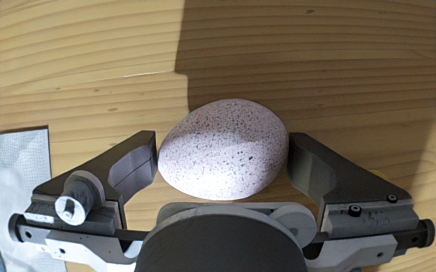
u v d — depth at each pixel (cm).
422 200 22.9
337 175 14.3
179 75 22.9
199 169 17.1
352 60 23.6
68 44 22.8
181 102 22.8
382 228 11.2
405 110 23.4
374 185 13.3
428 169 23.2
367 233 11.3
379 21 24.0
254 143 16.9
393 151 23.1
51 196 12.0
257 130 17.1
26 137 21.9
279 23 23.5
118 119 22.5
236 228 8.4
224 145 16.7
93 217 11.3
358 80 23.4
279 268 7.4
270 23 23.5
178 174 17.8
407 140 23.3
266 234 8.5
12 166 21.7
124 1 23.2
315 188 16.6
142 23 23.1
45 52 22.6
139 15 23.2
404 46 23.9
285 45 23.4
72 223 10.6
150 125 22.5
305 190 17.5
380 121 23.3
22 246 21.2
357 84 23.4
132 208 22.0
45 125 22.2
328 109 23.2
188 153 17.3
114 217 11.5
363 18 23.9
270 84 23.1
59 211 10.4
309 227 9.7
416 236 11.3
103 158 15.5
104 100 22.5
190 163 17.3
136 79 22.8
